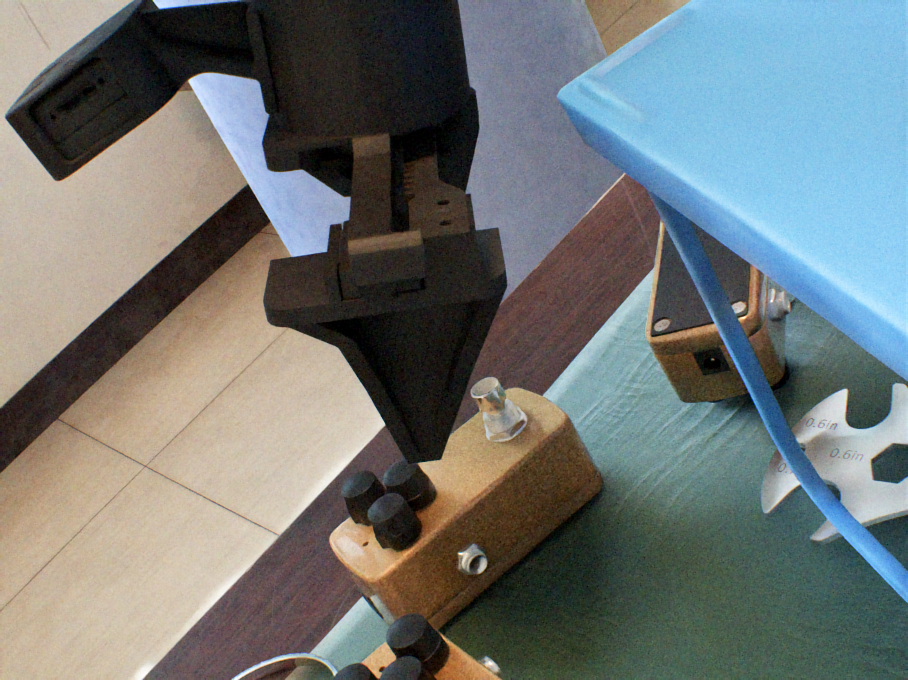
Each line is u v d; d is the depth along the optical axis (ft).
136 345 8.097
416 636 1.109
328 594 1.493
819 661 1.106
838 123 0.726
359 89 1.046
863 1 0.822
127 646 5.627
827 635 1.125
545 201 4.325
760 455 1.357
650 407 1.505
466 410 1.668
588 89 0.920
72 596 6.142
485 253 1.017
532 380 1.657
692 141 0.799
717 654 1.169
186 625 5.571
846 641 1.109
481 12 3.969
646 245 1.792
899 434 1.204
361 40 1.024
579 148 4.359
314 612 1.477
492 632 1.325
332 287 0.972
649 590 1.275
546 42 4.176
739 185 0.733
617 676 1.202
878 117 0.709
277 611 1.507
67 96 1.058
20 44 7.225
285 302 0.990
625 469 1.438
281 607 1.510
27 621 6.135
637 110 0.857
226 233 8.459
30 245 7.503
